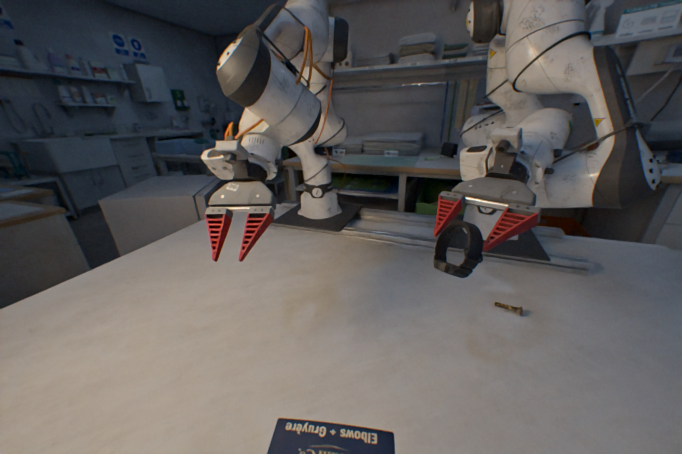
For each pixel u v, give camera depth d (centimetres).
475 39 62.9
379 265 85.9
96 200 359.2
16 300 144.1
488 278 78.3
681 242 135.4
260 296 73.4
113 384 52.2
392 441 23.2
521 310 63.8
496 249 84.2
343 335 60.2
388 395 47.9
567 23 46.7
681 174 127.2
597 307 67.2
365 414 45.1
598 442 42.2
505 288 74.0
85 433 45.2
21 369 56.9
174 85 499.3
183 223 139.3
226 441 42.5
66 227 156.5
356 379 50.7
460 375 51.1
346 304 69.5
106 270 88.2
